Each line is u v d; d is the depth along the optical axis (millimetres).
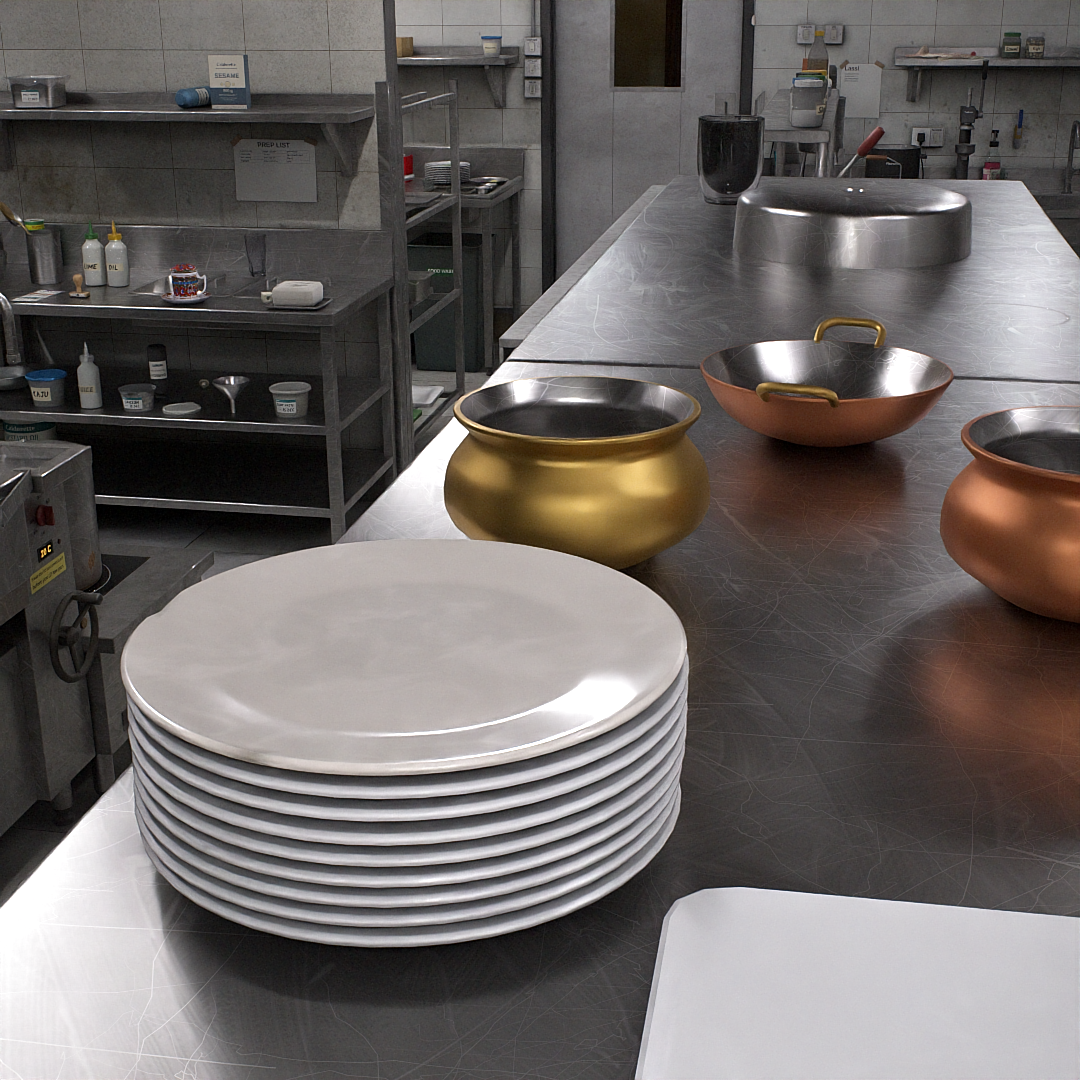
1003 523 693
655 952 477
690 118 7739
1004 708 634
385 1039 439
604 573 578
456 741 459
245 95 5148
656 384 821
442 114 7888
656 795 496
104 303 4987
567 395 836
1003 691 649
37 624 3272
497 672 510
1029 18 7216
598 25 7671
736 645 695
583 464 736
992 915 418
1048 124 7357
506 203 7981
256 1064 429
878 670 669
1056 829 544
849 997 395
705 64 7637
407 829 448
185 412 5104
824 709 636
